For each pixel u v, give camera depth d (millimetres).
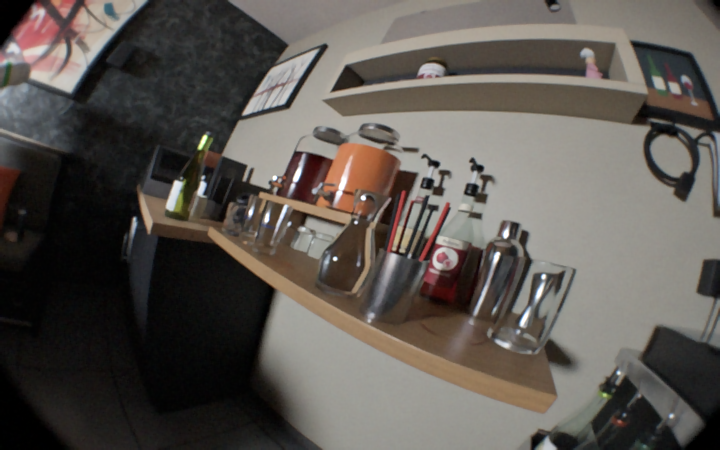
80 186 756
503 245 389
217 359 635
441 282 435
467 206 470
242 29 1198
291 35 1407
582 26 332
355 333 266
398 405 461
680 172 275
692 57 204
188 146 1243
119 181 945
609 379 256
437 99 580
